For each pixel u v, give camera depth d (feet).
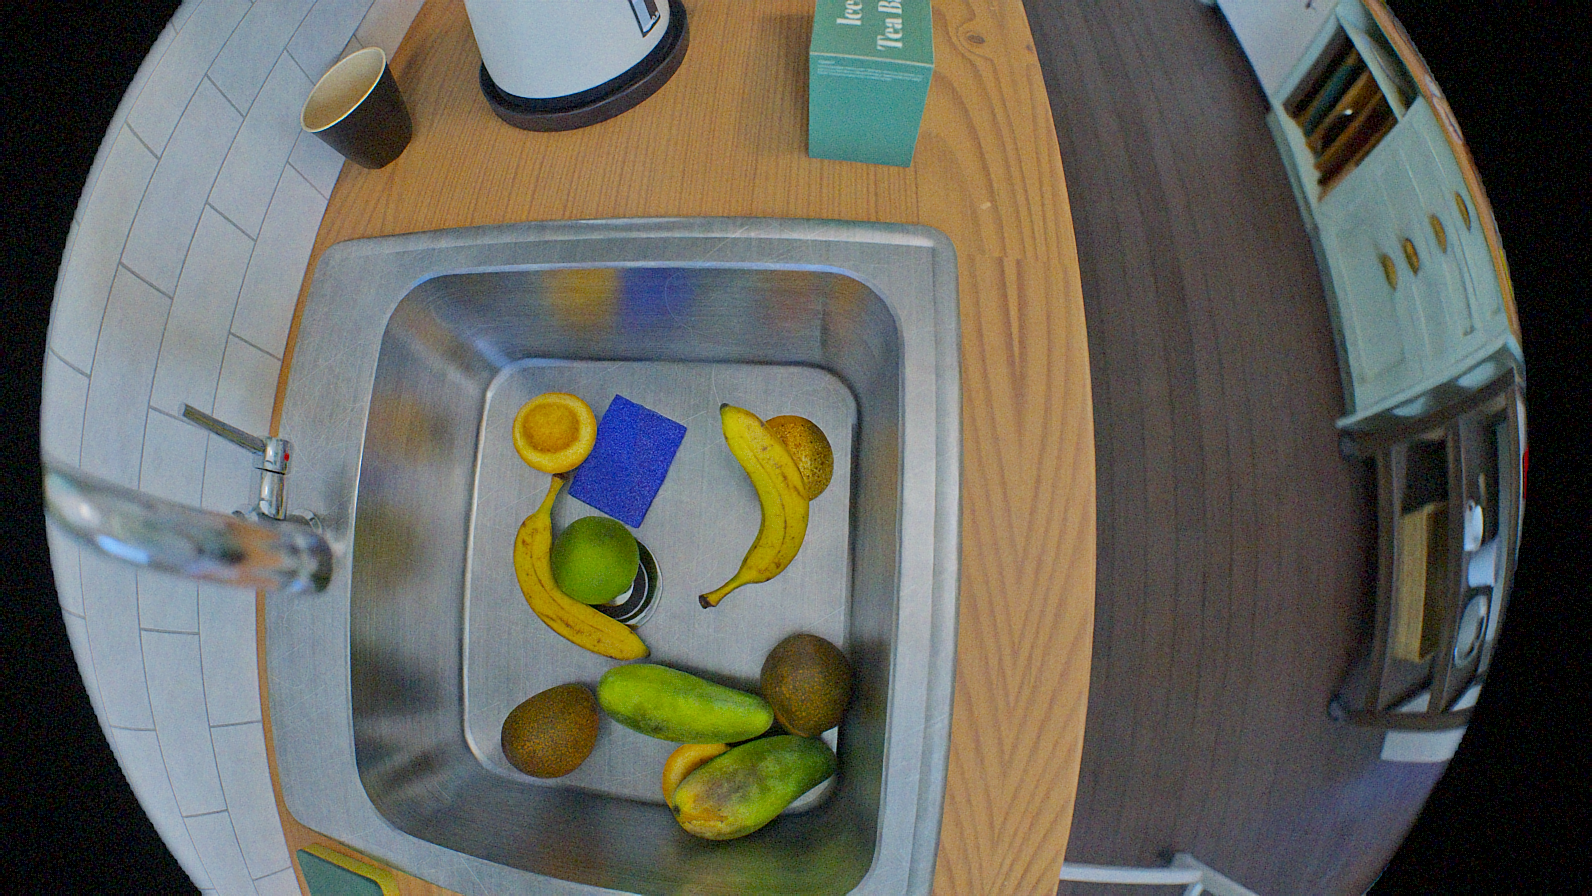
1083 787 3.839
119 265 0.701
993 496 1.321
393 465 1.506
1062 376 1.371
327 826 1.154
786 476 1.659
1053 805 1.176
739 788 1.452
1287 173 4.874
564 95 1.441
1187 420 4.369
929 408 1.354
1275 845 3.530
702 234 1.447
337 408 1.388
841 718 1.594
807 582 1.840
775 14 1.611
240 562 0.475
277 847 1.082
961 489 1.318
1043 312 1.403
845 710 1.582
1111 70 5.090
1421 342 3.019
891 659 1.261
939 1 1.621
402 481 1.546
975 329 1.396
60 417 0.509
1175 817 3.722
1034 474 1.328
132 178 0.657
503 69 1.351
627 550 1.695
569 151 1.522
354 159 1.449
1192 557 4.156
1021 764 1.201
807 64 1.563
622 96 1.476
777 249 1.436
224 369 1.179
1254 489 4.240
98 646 0.573
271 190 1.252
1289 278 4.616
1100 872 3.094
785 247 1.436
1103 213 4.735
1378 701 3.060
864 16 1.154
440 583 1.716
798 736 1.651
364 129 1.336
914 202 1.465
